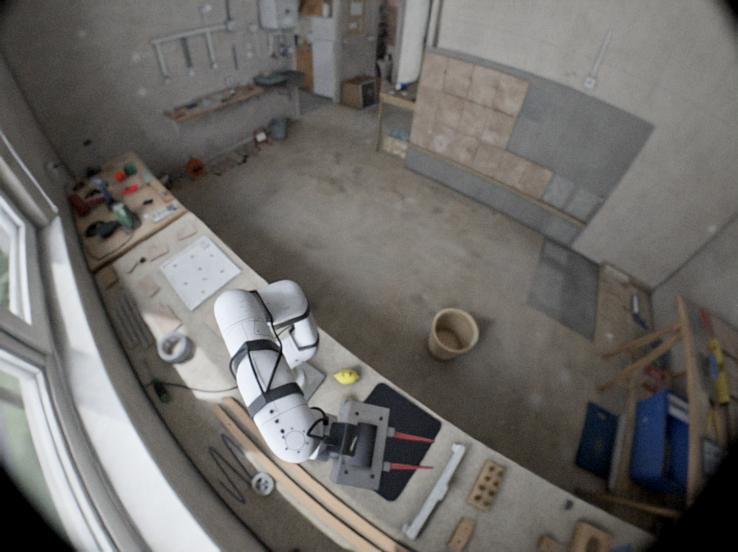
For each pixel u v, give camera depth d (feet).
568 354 5.352
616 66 4.572
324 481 2.022
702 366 2.510
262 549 1.508
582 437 3.949
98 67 5.417
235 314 1.321
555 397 4.667
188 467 1.870
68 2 3.934
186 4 6.432
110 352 2.299
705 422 1.949
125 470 1.222
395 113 14.597
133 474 1.219
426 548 1.605
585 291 6.696
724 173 3.833
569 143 6.281
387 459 2.185
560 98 5.824
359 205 8.745
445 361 5.333
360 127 12.961
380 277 6.817
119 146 7.022
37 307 1.715
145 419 1.931
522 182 7.790
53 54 4.283
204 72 8.229
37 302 1.760
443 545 1.617
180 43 7.009
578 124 5.865
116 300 3.110
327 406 2.543
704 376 2.395
